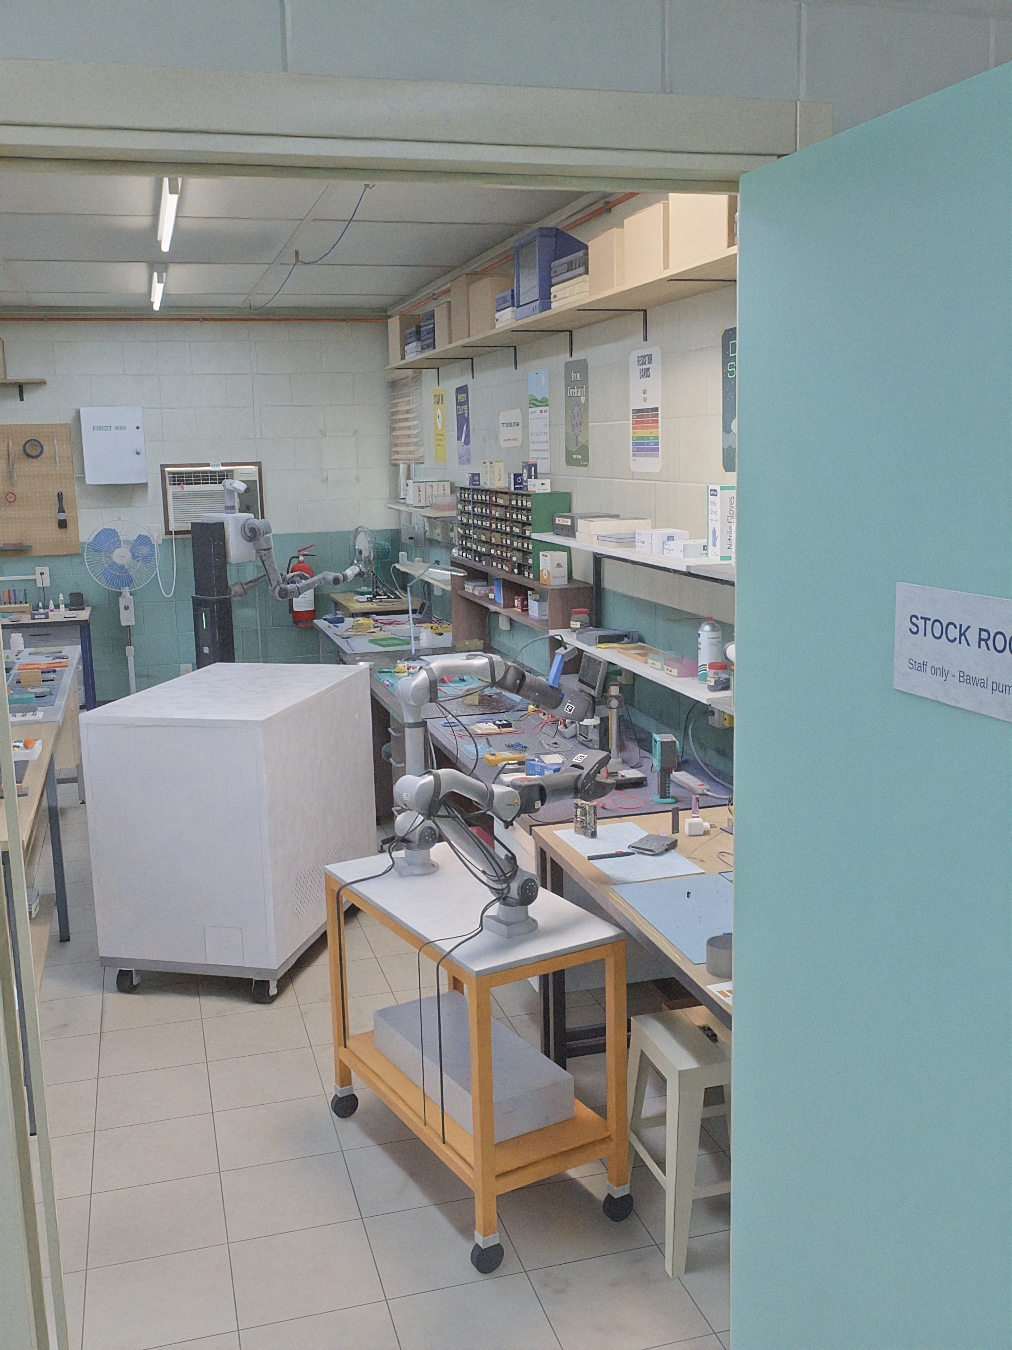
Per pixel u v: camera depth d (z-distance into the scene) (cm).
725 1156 316.1
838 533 127.8
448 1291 268.2
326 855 442.6
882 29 143.1
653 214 345.9
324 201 457.2
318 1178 310.9
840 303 124.3
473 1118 268.7
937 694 114.1
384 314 819.5
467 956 267.6
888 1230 129.0
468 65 131.4
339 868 325.5
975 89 103.7
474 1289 268.7
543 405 530.3
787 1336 151.4
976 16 146.2
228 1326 259.2
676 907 274.4
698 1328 255.2
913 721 118.3
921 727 117.2
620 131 135.4
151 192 436.7
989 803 109.0
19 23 119.6
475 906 296.4
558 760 404.6
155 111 122.7
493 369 600.6
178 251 567.0
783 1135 148.5
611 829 330.9
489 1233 271.6
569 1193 302.2
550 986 341.0
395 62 129.4
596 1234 286.3
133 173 128.6
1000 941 109.0
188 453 801.9
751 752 148.7
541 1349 250.4
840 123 143.5
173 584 803.8
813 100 142.2
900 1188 126.4
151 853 405.9
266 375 807.2
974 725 110.0
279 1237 288.0
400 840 320.5
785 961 144.9
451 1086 292.4
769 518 140.5
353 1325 258.6
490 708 487.0
